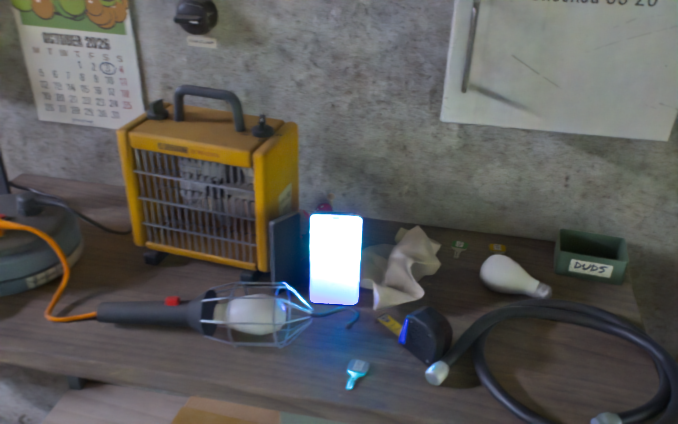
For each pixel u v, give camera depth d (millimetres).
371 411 804
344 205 1200
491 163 1099
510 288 983
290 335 856
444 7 990
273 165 928
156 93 1167
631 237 1114
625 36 831
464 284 1027
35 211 1031
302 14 1041
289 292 998
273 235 932
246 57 1096
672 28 816
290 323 936
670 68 839
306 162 1172
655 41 827
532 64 870
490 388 820
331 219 895
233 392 838
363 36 1037
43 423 1483
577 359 889
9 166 1319
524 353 895
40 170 1308
